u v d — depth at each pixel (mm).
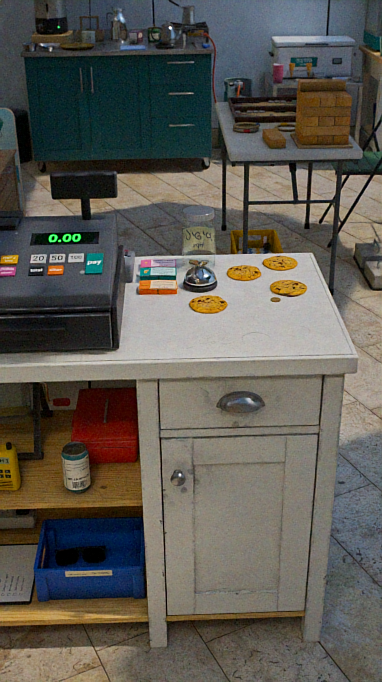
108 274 1670
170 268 2020
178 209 5144
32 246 1741
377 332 3605
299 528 1889
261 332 1748
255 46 6107
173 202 5271
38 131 5691
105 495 1904
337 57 5838
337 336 1728
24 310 1625
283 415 1736
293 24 6040
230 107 4306
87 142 5741
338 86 3610
